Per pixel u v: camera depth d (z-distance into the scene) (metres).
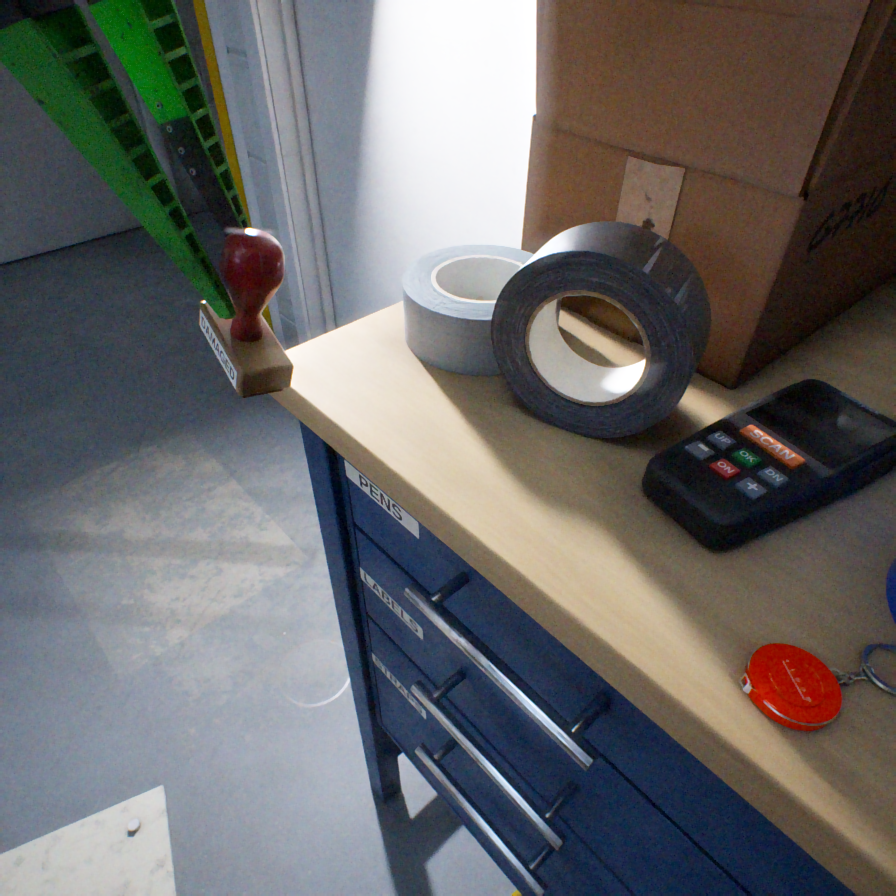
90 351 2.158
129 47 0.255
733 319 0.452
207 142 0.279
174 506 1.619
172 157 2.873
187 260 0.272
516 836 0.661
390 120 1.267
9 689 1.253
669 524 0.379
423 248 1.374
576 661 0.407
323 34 1.301
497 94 1.045
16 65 0.215
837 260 0.480
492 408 0.464
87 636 1.340
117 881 1.002
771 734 0.286
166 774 1.133
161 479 1.693
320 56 1.340
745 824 0.351
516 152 1.069
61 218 2.696
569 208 0.521
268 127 1.449
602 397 0.421
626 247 0.362
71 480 1.691
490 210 1.175
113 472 1.713
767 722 0.290
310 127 1.485
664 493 0.377
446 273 0.532
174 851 1.043
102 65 0.229
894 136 0.421
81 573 1.462
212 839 1.056
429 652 0.606
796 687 0.292
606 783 0.453
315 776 1.129
